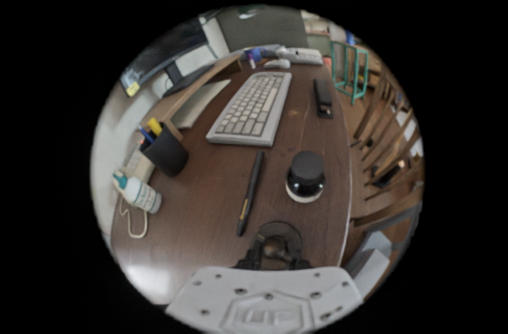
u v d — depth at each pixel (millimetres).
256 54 508
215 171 253
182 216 221
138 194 189
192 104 425
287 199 197
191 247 188
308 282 54
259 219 192
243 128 263
